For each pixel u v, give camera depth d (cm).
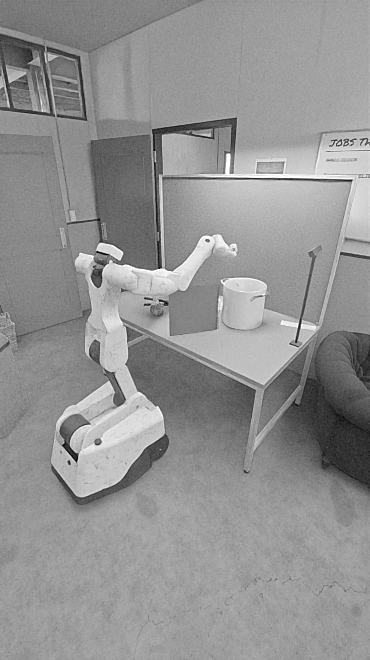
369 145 175.3
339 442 158.8
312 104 187.9
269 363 159.2
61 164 315.0
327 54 172.6
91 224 365.7
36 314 337.1
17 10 214.8
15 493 166.4
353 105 174.0
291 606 121.1
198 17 213.5
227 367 155.9
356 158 182.1
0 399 195.0
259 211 199.7
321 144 192.0
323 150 192.6
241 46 202.2
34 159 280.1
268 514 156.8
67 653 107.7
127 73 275.1
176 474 178.8
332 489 169.2
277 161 215.5
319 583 128.3
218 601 123.1
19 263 305.5
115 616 118.3
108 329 142.0
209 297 180.9
